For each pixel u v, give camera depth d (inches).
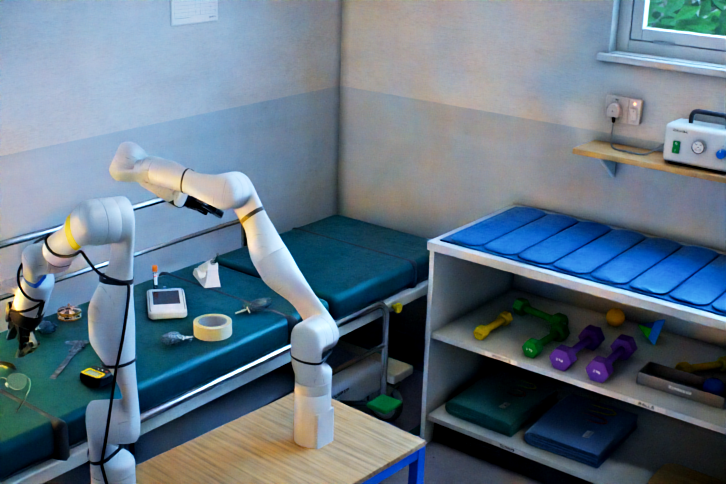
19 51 118.54
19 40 118.24
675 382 126.28
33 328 94.92
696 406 120.78
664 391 124.06
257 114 152.84
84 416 100.92
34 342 95.00
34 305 92.45
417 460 104.92
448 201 159.10
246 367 115.95
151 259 141.89
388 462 100.92
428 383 141.03
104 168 132.07
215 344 116.04
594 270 124.19
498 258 128.91
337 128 168.73
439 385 143.60
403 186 163.73
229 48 145.41
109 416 81.87
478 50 149.96
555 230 138.09
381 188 166.51
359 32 162.28
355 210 170.86
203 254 149.87
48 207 126.36
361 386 141.59
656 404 121.03
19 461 95.50
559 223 140.78
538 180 148.69
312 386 101.04
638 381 125.84
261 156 155.46
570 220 142.26
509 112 149.12
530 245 132.28
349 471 99.10
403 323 169.97
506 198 152.64
